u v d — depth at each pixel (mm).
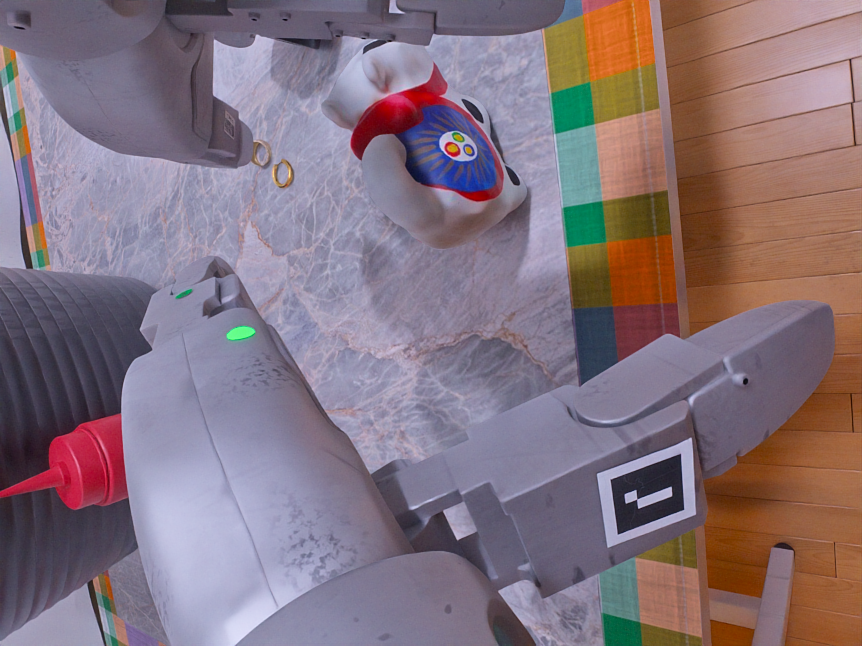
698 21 931
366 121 273
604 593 330
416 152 271
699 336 112
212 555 81
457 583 68
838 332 882
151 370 115
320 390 445
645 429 94
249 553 80
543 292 324
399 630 60
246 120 450
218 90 465
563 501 95
